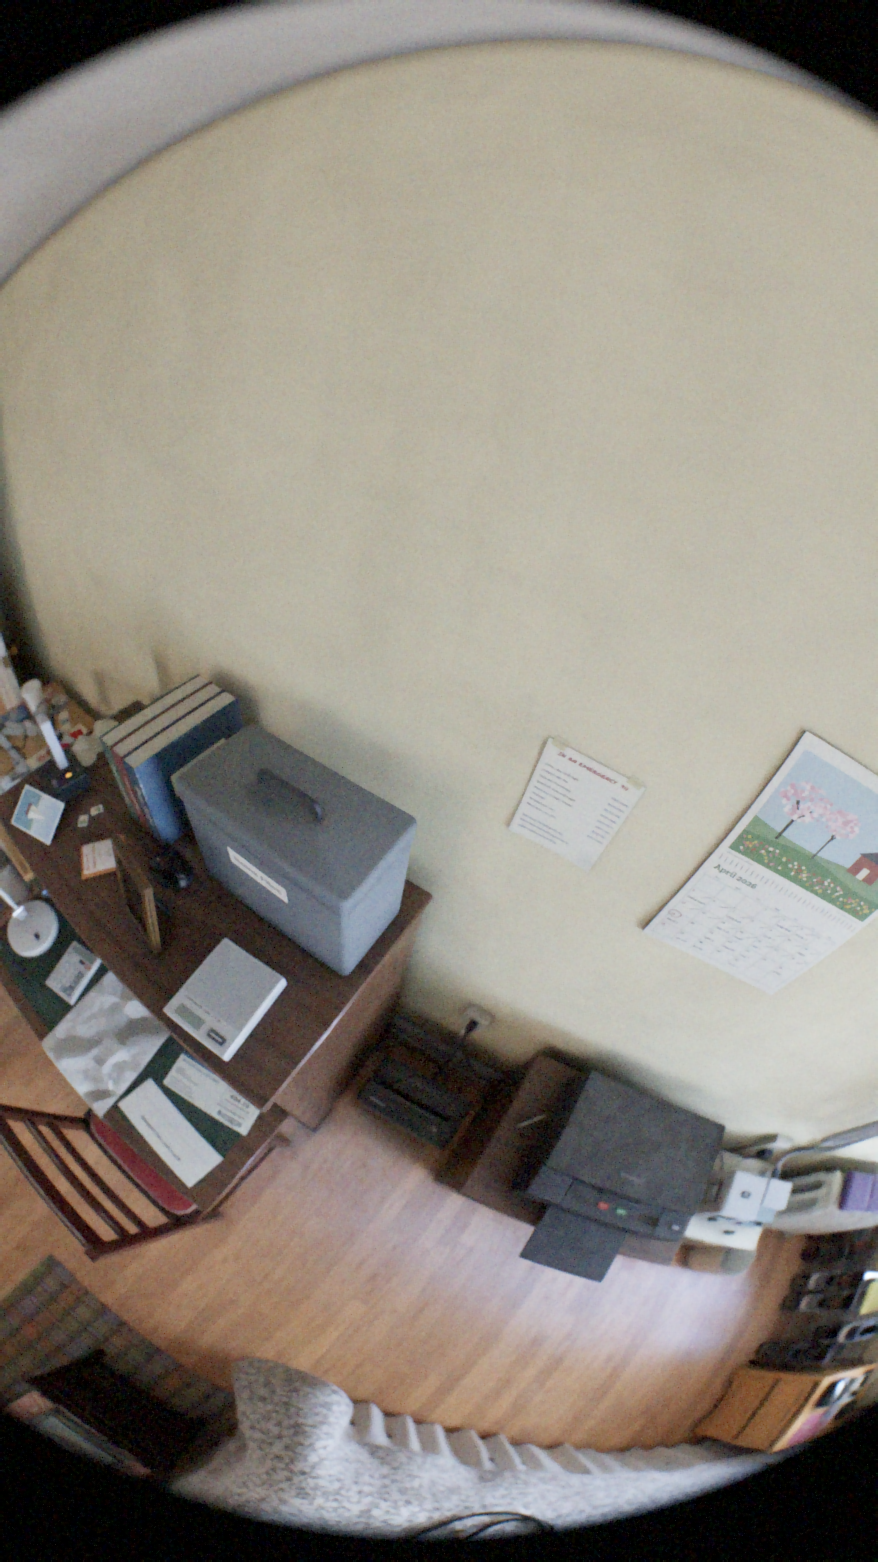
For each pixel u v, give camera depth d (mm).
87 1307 528
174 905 790
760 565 376
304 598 707
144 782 751
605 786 616
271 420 548
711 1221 798
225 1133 757
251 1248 951
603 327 316
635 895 693
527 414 408
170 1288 738
